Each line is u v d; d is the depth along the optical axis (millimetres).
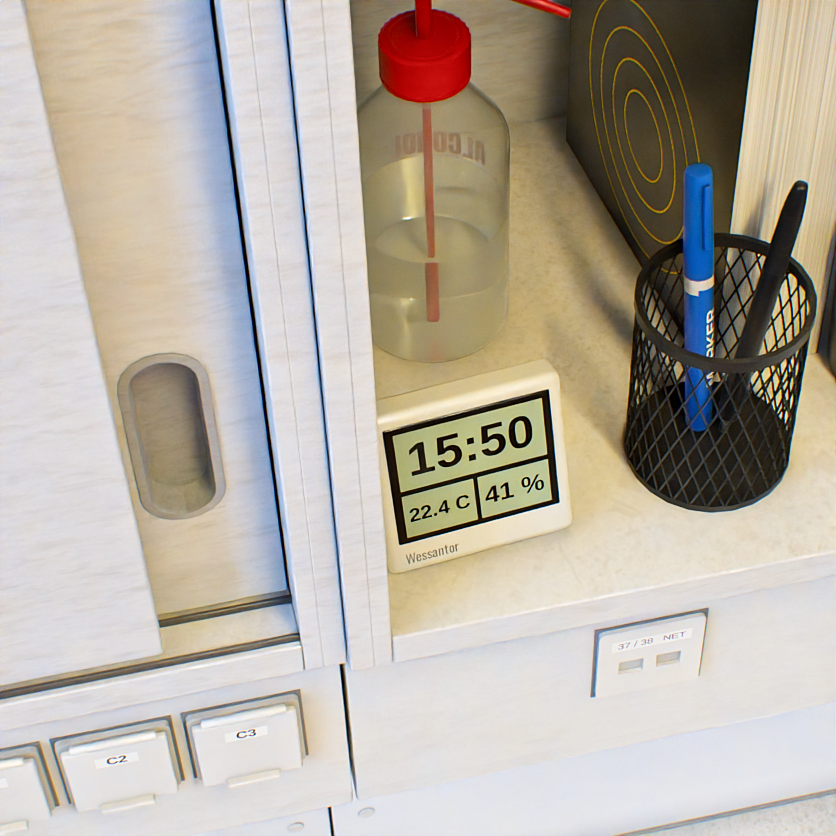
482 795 1381
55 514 751
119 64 630
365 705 938
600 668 953
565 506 862
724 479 887
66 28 615
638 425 910
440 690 942
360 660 847
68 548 768
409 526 842
